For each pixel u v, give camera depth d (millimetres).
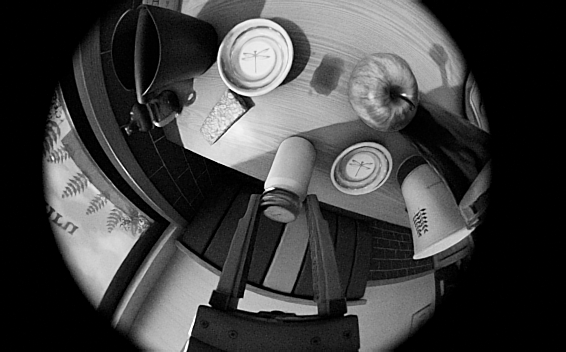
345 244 511
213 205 625
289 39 73
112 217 175
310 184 210
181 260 438
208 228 537
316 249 64
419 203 60
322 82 106
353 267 416
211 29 83
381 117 60
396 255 469
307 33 74
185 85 165
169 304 210
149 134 246
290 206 91
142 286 179
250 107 160
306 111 137
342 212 654
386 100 51
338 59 82
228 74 121
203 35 77
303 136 160
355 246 505
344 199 202
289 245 522
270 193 101
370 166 134
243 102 152
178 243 435
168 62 66
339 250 492
